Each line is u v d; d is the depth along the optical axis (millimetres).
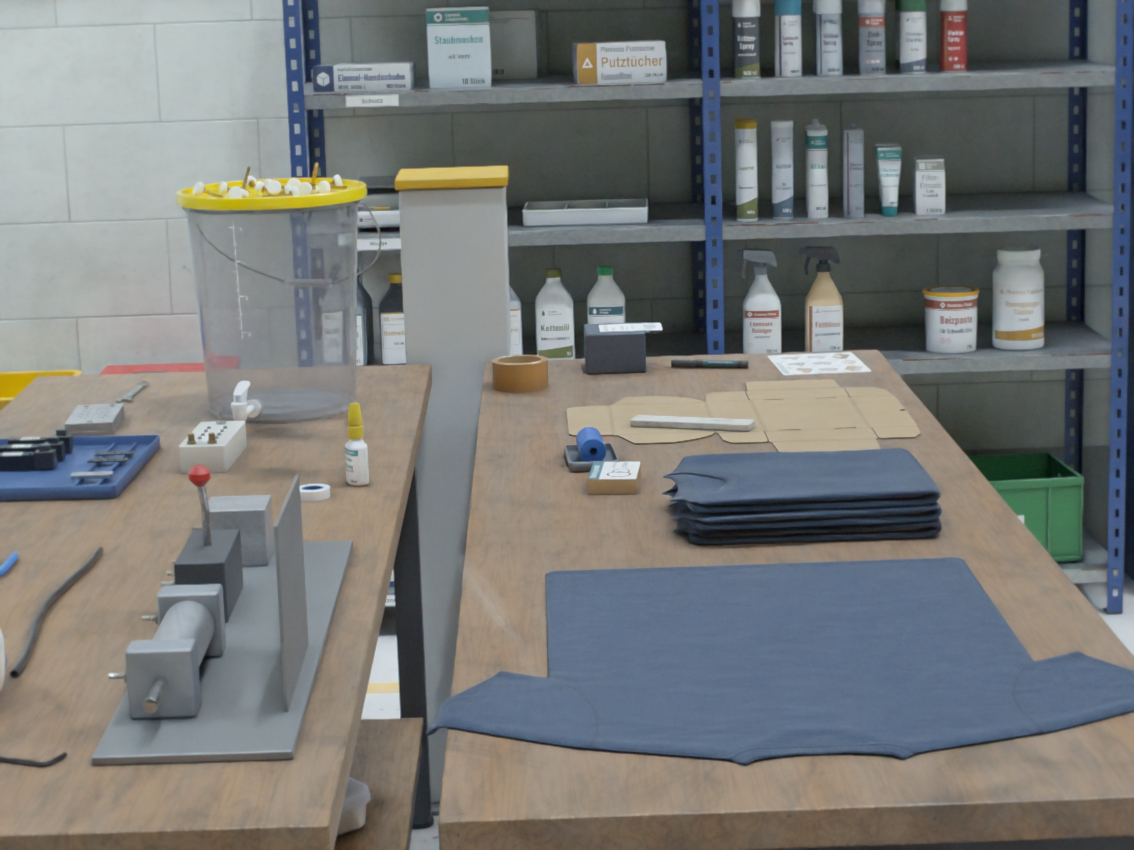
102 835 2189
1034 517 5912
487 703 2507
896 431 3795
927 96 6143
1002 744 2348
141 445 3851
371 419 4030
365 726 4544
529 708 2488
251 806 2242
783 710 2457
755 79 5669
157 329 6234
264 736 2408
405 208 4499
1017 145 6173
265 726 2439
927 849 2247
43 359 6245
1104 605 5998
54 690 2609
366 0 6071
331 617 2835
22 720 2510
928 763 2302
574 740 2383
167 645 2469
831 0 5670
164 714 2469
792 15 5666
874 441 3727
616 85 5632
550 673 2609
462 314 4541
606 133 6150
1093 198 6024
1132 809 2200
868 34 5667
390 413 4076
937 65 6023
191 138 6134
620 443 3783
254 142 6139
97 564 3138
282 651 2468
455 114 6133
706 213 5694
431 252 4516
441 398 4574
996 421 6321
